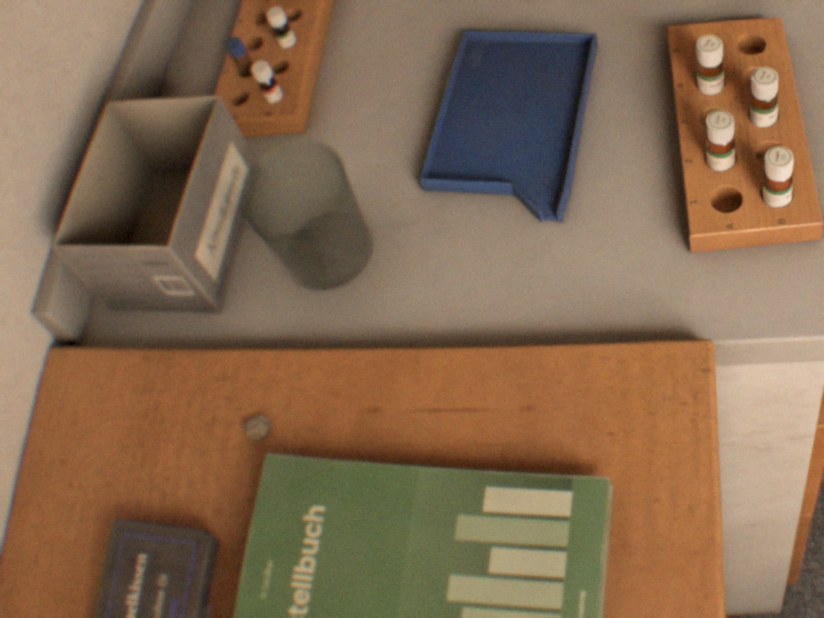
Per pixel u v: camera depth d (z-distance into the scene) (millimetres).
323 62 840
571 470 618
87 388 644
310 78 814
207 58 847
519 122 794
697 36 819
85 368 652
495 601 555
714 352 668
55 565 568
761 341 691
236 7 883
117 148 716
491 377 654
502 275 721
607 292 712
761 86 732
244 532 590
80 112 725
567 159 773
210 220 688
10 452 602
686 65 802
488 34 838
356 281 718
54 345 673
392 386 650
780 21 828
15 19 631
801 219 719
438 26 861
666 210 751
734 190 738
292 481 594
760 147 761
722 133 712
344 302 708
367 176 771
